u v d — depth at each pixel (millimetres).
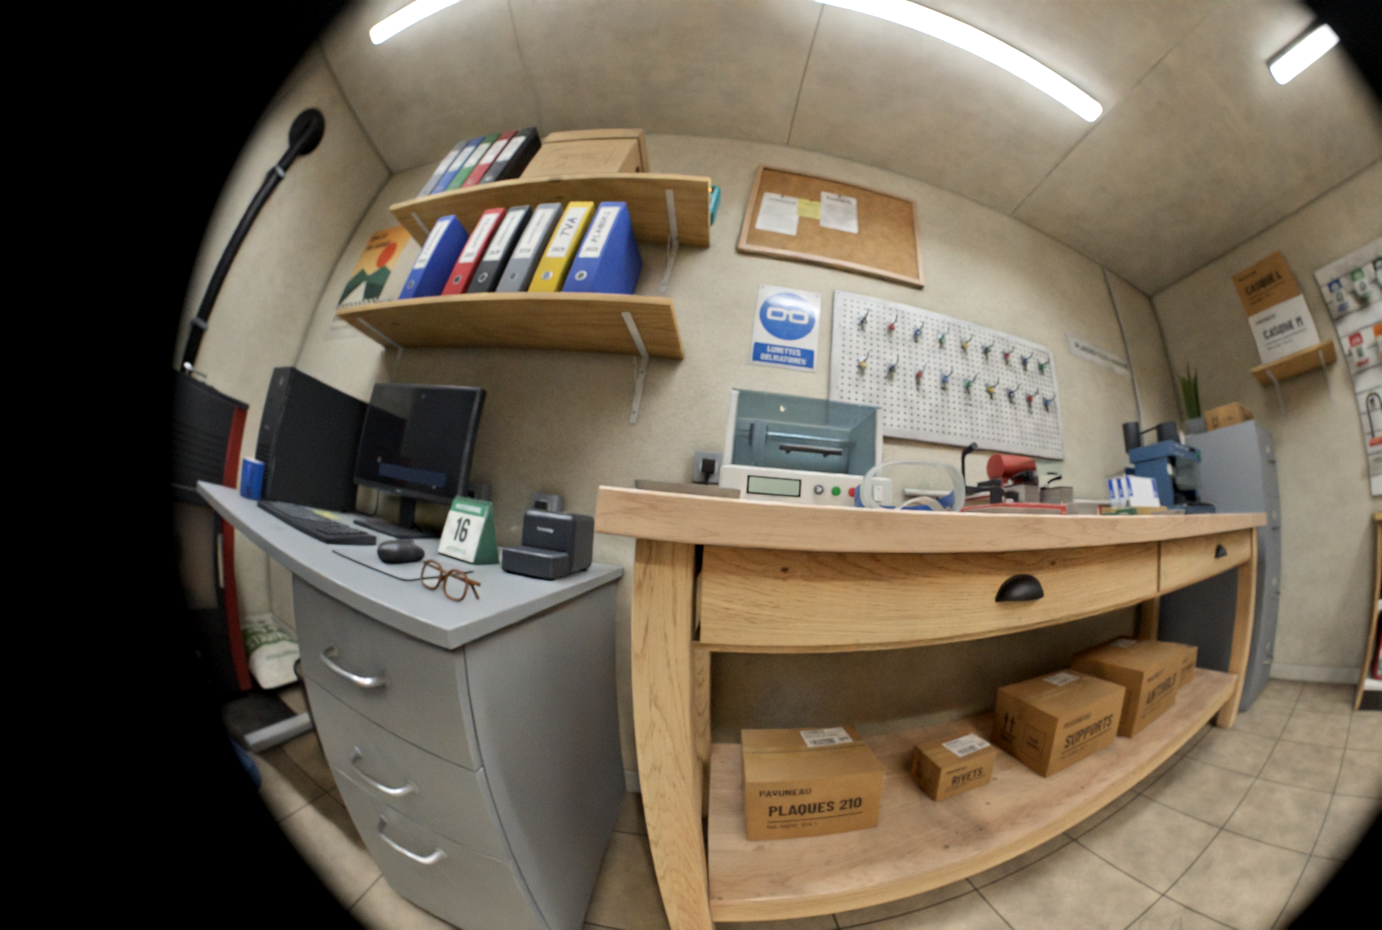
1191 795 467
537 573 541
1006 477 960
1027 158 1219
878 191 1344
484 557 543
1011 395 1279
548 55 647
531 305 698
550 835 297
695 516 365
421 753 184
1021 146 1164
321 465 420
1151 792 573
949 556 487
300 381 313
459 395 668
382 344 712
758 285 1145
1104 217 1417
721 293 1109
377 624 205
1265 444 987
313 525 257
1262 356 994
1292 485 953
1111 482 980
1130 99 735
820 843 469
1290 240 774
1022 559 518
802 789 507
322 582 166
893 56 863
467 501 567
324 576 169
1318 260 629
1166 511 637
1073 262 1665
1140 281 1804
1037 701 740
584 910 263
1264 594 811
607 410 960
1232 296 1272
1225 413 1150
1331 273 564
